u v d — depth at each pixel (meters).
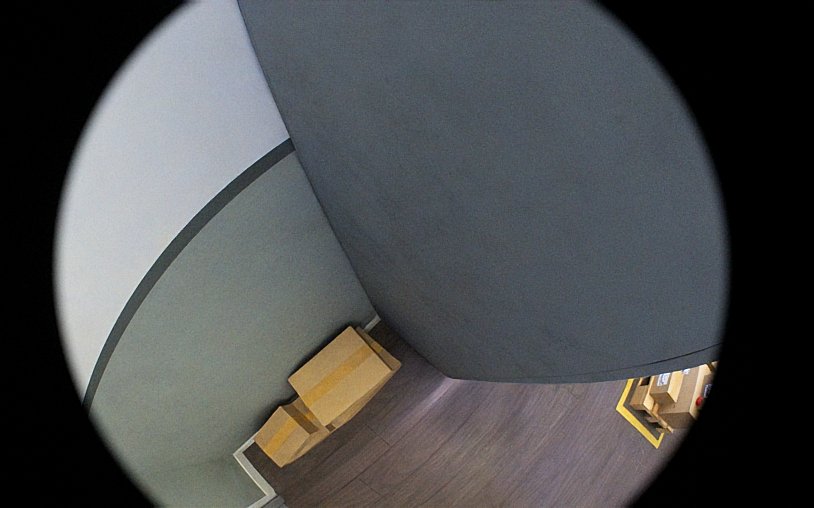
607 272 0.095
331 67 0.127
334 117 0.178
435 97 0.102
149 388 0.287
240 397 0.630
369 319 1.170
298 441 0.760
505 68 0.066
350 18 0.083
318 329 0.788
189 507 0.356
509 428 0.974
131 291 0.204
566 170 0.081
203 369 0.419
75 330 0.116
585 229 0.093
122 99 0.083
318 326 0.773
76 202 0.087
